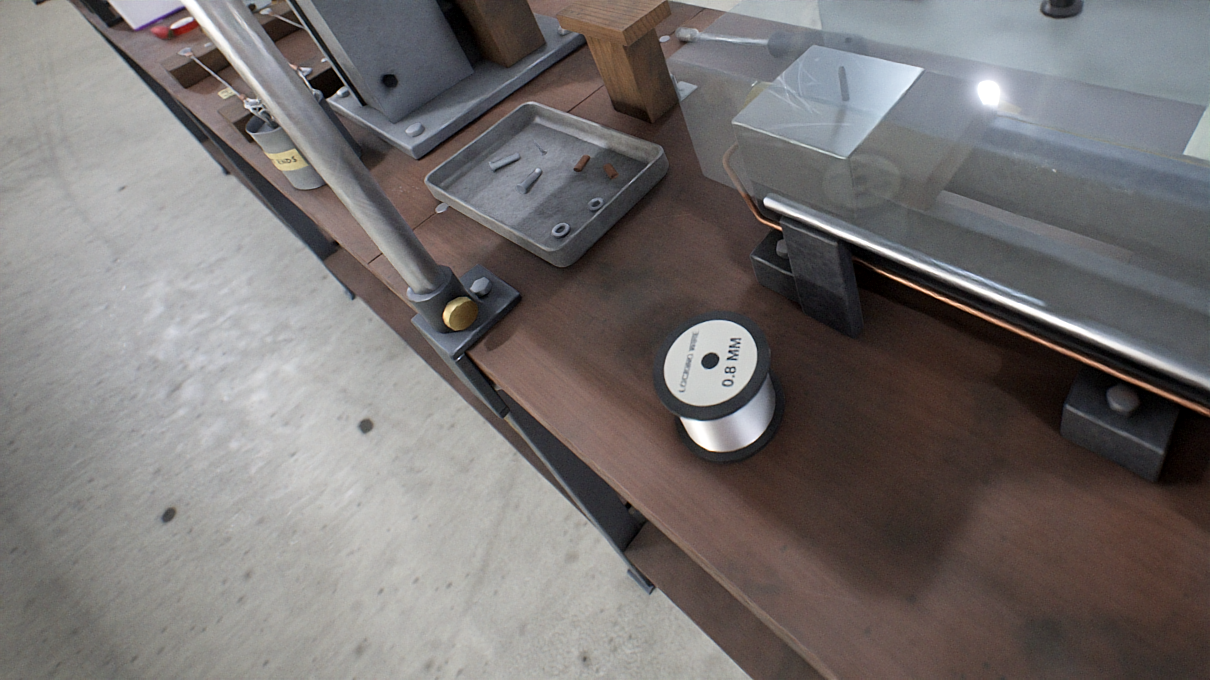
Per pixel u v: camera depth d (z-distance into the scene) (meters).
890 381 0.386
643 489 0.369
